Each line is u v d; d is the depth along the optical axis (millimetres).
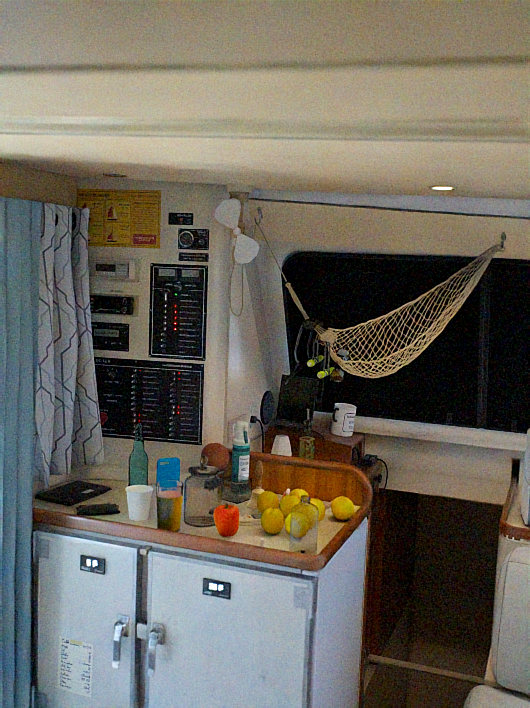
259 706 2336
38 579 2572
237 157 1964
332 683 2519
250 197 3077
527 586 2523
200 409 2947
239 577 2319
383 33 694
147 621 2442
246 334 3151
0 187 2569
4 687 2501
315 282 3355
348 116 1277
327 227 3096
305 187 2745
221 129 1413
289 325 3497
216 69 862
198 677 2399
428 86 1019
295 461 2894
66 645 2556
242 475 2899
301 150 1746
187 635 2399
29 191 2706
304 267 3342
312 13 645
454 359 3299
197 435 2960
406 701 4680
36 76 1123
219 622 2356
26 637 2559
